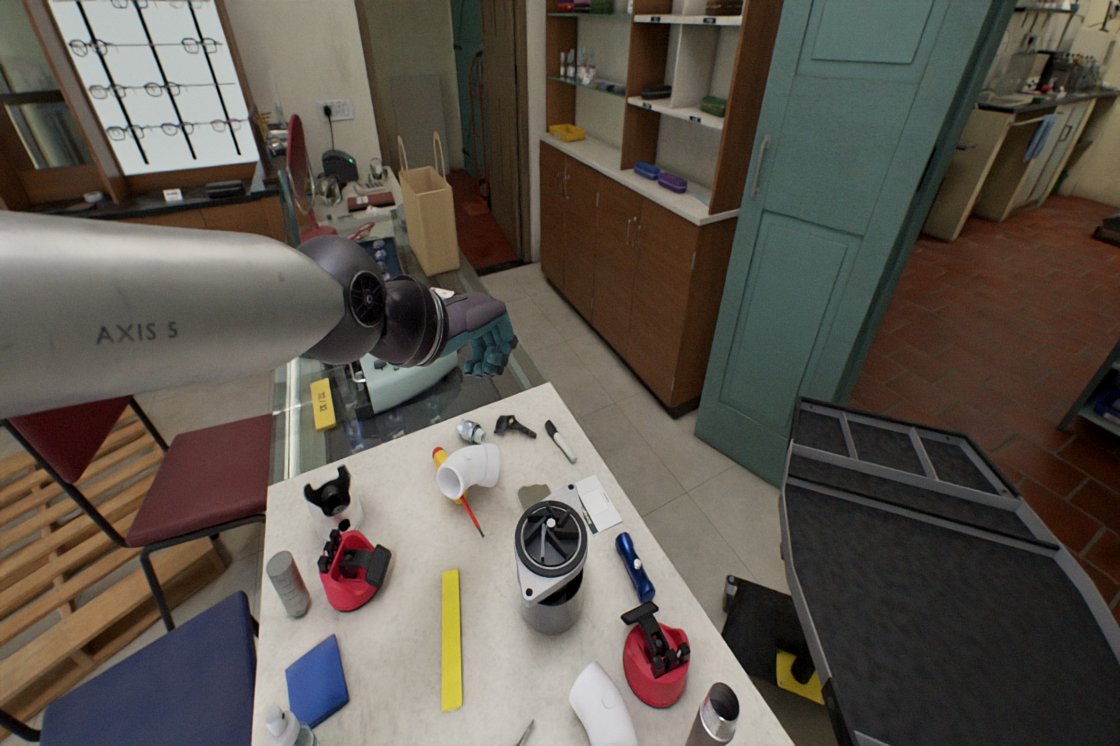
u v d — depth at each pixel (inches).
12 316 6.43
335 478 25.91
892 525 34.63
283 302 9.96
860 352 61.95
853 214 54.71
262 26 88.90
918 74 46.84
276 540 25.26
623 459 81.42
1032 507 73.47
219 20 79.44
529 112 122.17
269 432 59.87
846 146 52.91
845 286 58.33
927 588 30.91
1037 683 26.65
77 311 7.03
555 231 116.81
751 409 74.57
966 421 88.51
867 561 32.39
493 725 18.73
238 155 92.54
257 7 87.42
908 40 46.36
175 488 52.98
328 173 94.94
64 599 57.84
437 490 27.86
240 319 9.19
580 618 22.01
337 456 42.03
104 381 7.66
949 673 27.02
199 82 86.76
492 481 26.99
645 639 19.67
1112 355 78.22
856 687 26.43
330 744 18.27
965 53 43.79
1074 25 175.02
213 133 90.90
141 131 81.71
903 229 53.39
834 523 34.77
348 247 11.92
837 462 39.06
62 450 43.06
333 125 101.45
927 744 24.45
